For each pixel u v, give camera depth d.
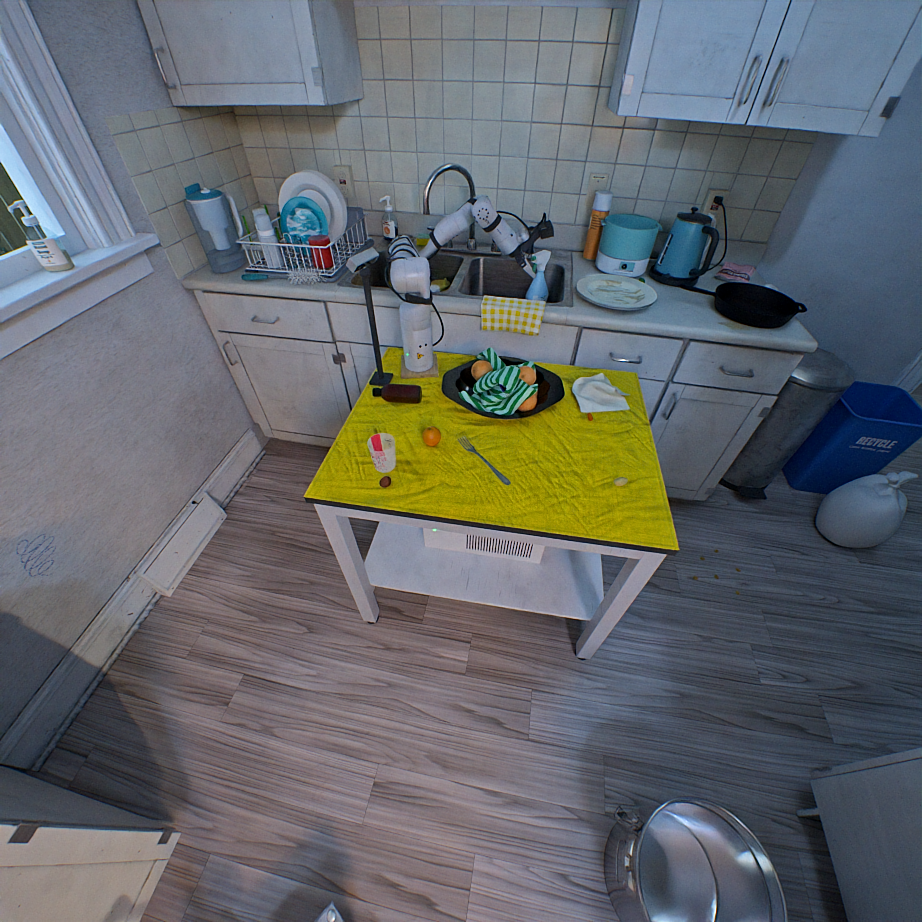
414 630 1.478
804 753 1.211
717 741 1.238
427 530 1.380
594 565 1.413
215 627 1.469
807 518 1.853
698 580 1.630
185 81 1.252
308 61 1.164
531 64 1.325
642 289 1.380
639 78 1.063
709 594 1.587
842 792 0.976
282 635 1.456
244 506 1.861
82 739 1.207
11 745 1.074
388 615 1.516
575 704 1.314
